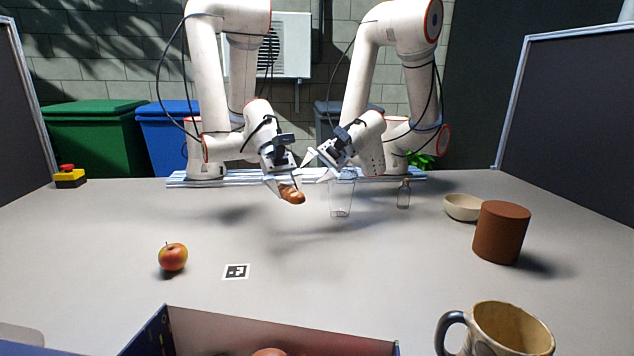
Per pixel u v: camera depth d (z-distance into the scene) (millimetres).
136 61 2889
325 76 3151
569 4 1877
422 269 677
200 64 805
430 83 923
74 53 2803
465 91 2919
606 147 940
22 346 103
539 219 921
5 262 676
